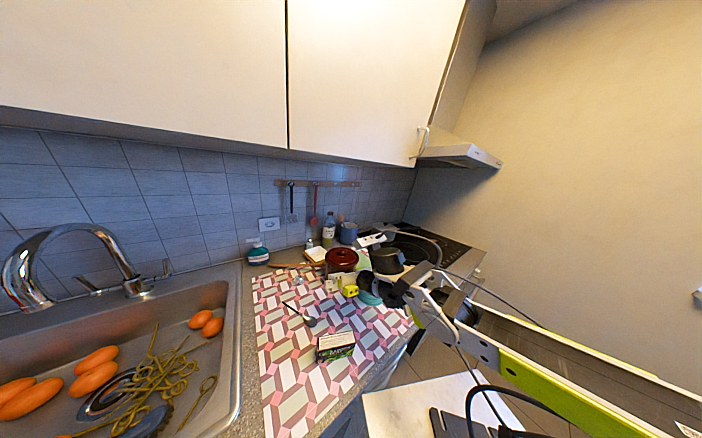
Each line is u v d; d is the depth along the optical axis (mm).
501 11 638
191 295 485
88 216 376
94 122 185
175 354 409
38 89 147
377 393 311
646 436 92
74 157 334
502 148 792
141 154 385
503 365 143
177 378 365
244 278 535
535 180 715
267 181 582
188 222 493
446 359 908
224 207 534
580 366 129
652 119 500
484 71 816
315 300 467
